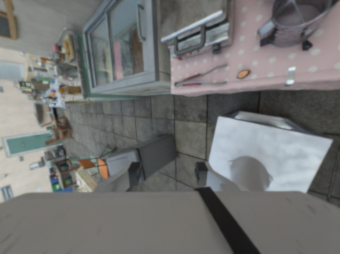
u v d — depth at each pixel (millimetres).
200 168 110
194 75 501
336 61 291
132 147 1322
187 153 1540
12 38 1185
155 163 1309
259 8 363
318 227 55
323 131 803
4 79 5817
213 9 324
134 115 2152
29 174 6575
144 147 1234
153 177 2079
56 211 59
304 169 438
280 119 828
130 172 105
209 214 59
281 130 462
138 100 2012
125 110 2316
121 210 60
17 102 6054
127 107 2256
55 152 6808
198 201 66
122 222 55
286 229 54
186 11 371
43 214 58
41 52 1549
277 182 494
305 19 311
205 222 56
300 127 555
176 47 425
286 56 342
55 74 1457
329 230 54
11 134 5982
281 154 473
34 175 6730
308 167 431
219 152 629
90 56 1040
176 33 406
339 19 280
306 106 834
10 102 5883
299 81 336
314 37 306
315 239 50
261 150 512
